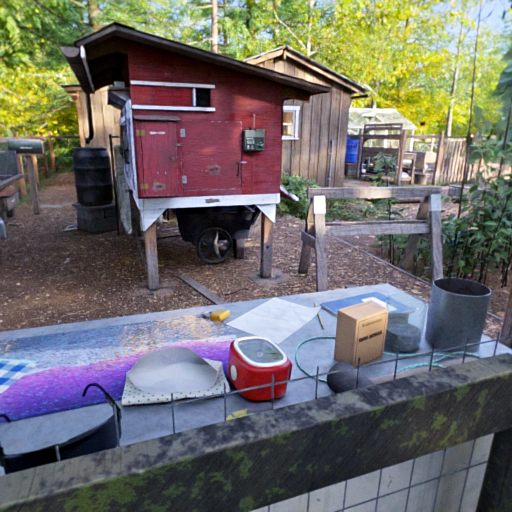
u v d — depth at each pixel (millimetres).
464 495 713
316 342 867
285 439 378
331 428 394
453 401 444
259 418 393
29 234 5272
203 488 363
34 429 602
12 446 569
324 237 3394
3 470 528
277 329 920
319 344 858
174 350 708
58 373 741
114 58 3394
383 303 1052
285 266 4106
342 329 765
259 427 381
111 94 3322
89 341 857
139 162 2892
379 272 3957
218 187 3316
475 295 872
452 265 4283
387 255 5141
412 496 663
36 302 3152
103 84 4663
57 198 8211
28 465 482
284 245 4885
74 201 7873
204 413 641
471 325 808
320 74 8926
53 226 5730
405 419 427
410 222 3763
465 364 478
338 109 9309
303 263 3842
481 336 835
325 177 9712
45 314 2947
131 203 5354
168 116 2988
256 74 3085
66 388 697
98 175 5158
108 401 604
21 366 757
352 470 422
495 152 3381
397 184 10917
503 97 4159
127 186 5235
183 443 363
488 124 3980
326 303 1047
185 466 349
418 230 3594
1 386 697
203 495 365
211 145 3197
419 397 424
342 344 771
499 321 2935
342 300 1068
